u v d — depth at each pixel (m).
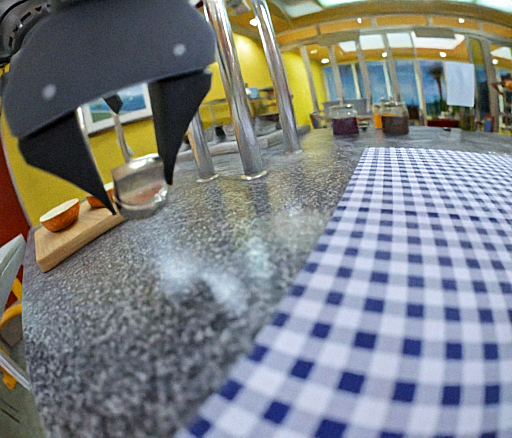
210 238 0.188
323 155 0.387
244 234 0.182
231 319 0.104
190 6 0.068
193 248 0.179
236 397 0.065
